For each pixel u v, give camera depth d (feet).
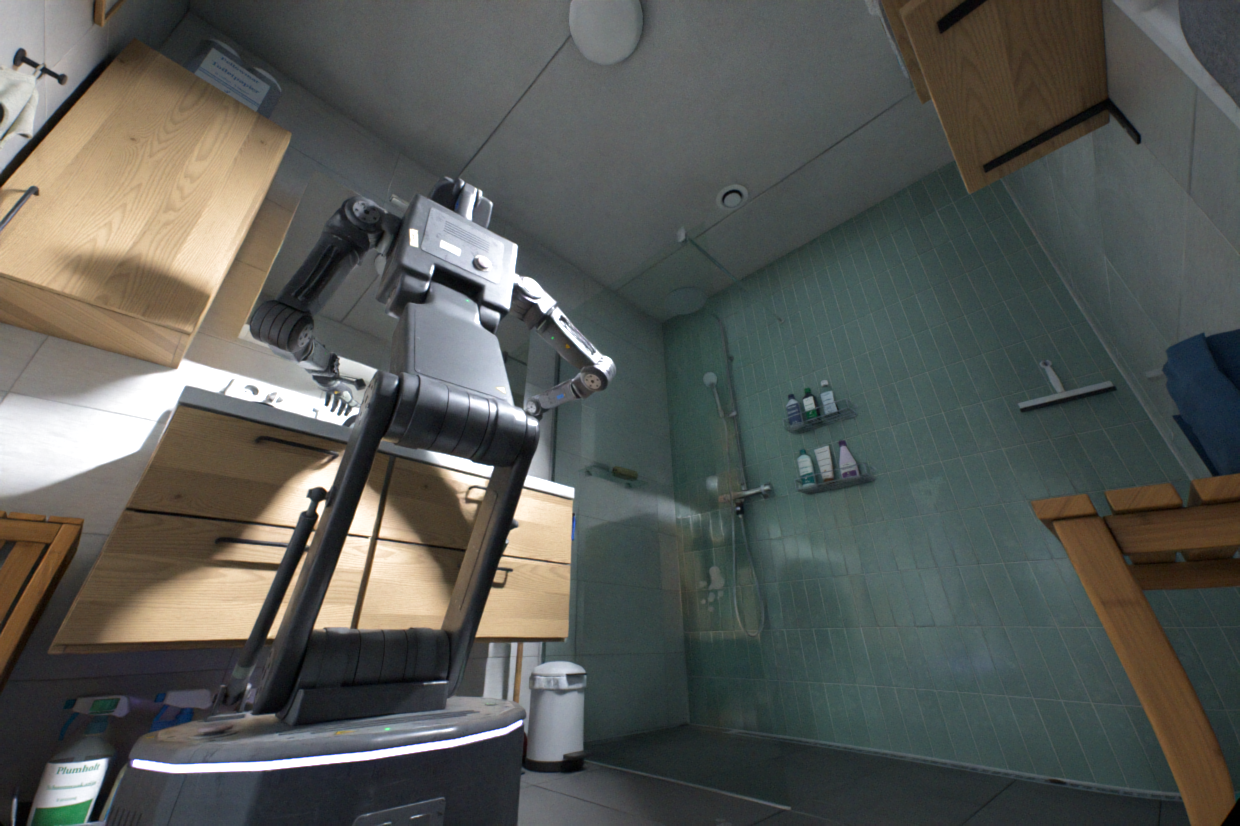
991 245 6.874
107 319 3.878
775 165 7.719
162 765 1.800
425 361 2.731
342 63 6.364
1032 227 6.516
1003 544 5.692
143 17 4.799
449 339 3.095
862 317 7.882
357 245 3.527
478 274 3.802
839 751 5.788
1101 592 1.243
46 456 3.835
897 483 6.688
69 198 3.815
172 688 3.876
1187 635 4.614
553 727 4.922
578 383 4.768
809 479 7.322
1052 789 4.516
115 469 4.061
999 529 5.761
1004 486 5.860
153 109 4.451
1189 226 2.390
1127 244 3.334
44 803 2.650
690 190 8.131
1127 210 3.046
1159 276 3.064
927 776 4.784
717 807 3.730
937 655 5.784
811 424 7.703
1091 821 3.673
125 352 4.299
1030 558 5.496
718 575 4.752
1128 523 1.266
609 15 5.678
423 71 6.437
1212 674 4.445
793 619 7.070
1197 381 1.311
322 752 1.757
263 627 2.426
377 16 5.904
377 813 1.749
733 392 9.267
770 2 5.796
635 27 5.819
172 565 3.016
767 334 9.150
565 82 6.561
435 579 4.113
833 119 7.061
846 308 8.144
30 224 3.610
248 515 3.354
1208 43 0.915
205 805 1.676
